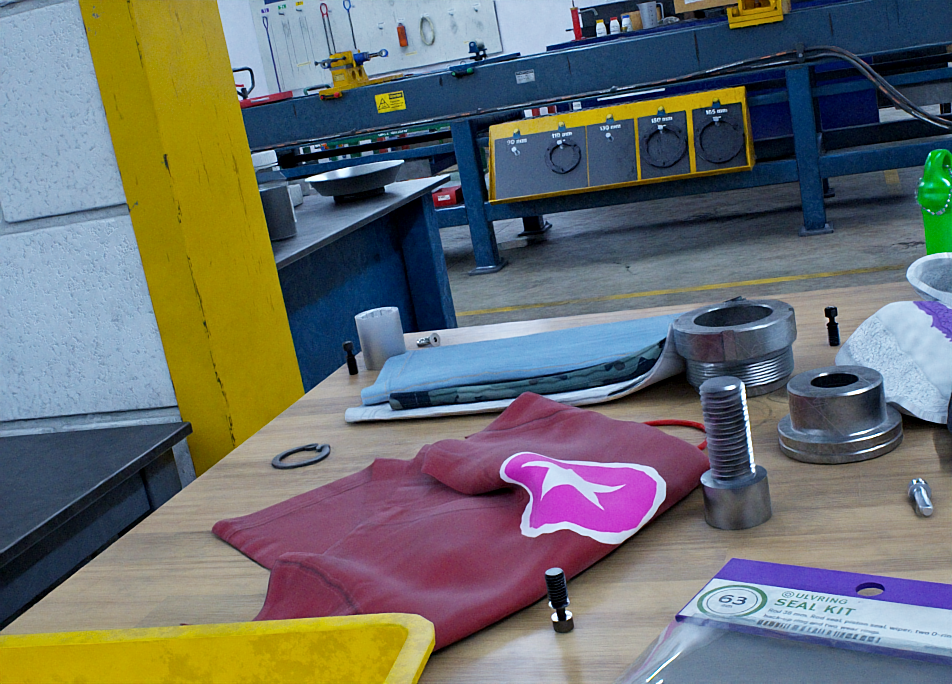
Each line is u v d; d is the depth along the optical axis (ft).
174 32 3.572
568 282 17.251
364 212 5.150
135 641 1.503
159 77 3.473
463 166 18.846
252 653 1.468
